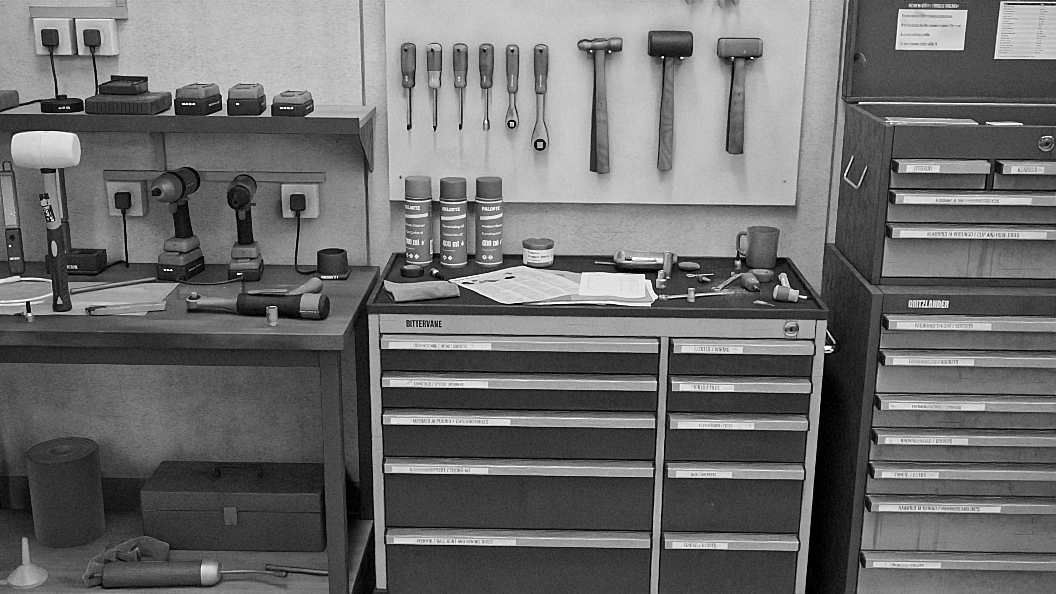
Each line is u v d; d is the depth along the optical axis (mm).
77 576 2929
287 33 2945
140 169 3046
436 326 2627
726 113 2949
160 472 3121
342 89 2980
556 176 3001
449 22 2901
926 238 2620
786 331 2613
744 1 2875
